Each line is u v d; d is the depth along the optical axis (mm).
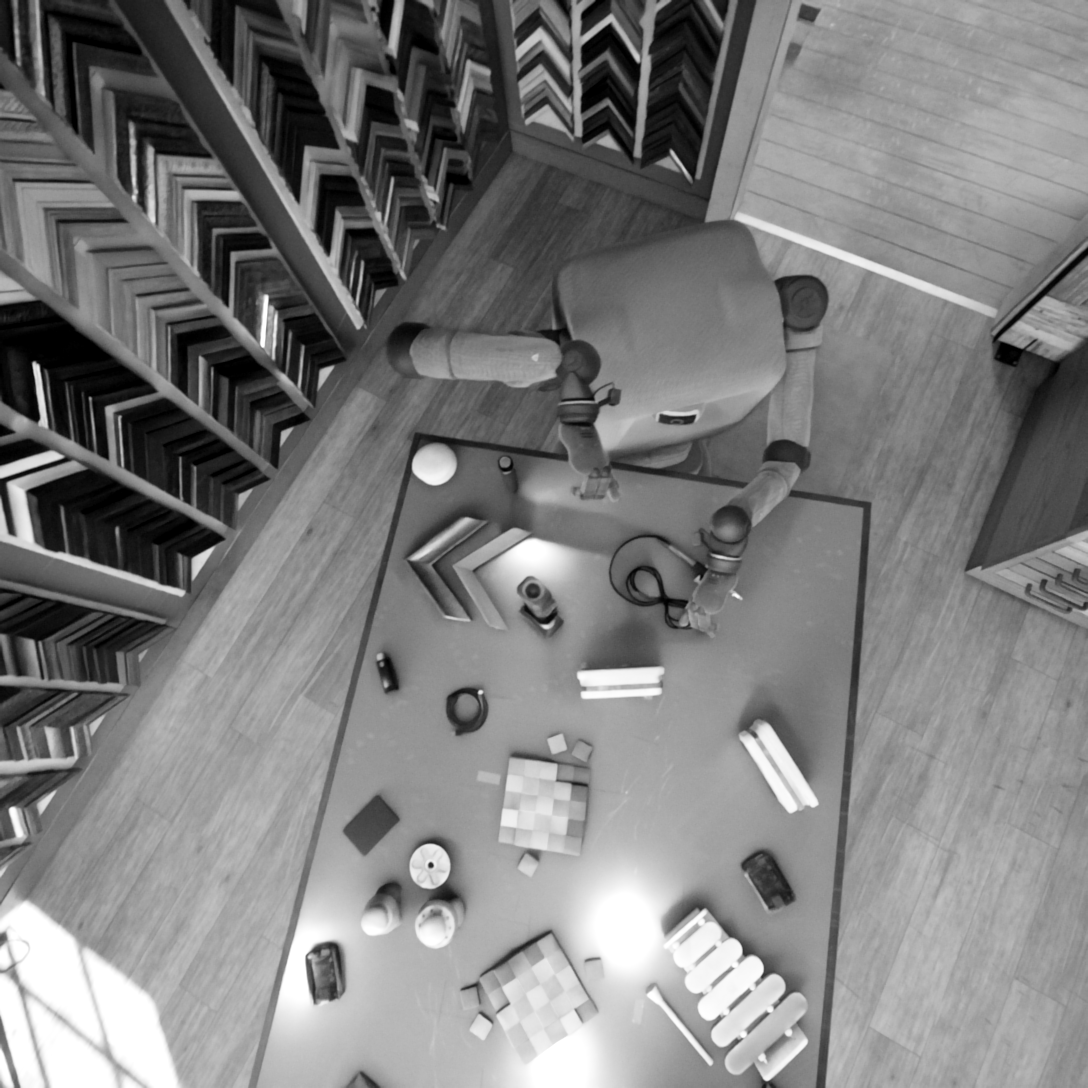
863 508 1386
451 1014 1208
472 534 1430
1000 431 2281
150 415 1686
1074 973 1850
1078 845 1933
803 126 2692
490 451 1493
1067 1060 1797
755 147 2307
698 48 1935
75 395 1462
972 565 2131
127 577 1903
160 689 2305
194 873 2134
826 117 2694
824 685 1301
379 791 1323
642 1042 1170
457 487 1478
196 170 1471
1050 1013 1830
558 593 1395
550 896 1245
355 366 2483
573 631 1372
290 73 1573
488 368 984
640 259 1223
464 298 2612
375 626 1412
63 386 1437
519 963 1203
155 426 1713
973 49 2725
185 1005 2034
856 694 1291
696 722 1304
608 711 1324
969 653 2101
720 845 1242
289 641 2309
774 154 2667
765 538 1387
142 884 2139
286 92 1595
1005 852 1946
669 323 1208
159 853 2160
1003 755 2014
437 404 2498
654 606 1371
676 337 1205
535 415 2451
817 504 1396
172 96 1364
